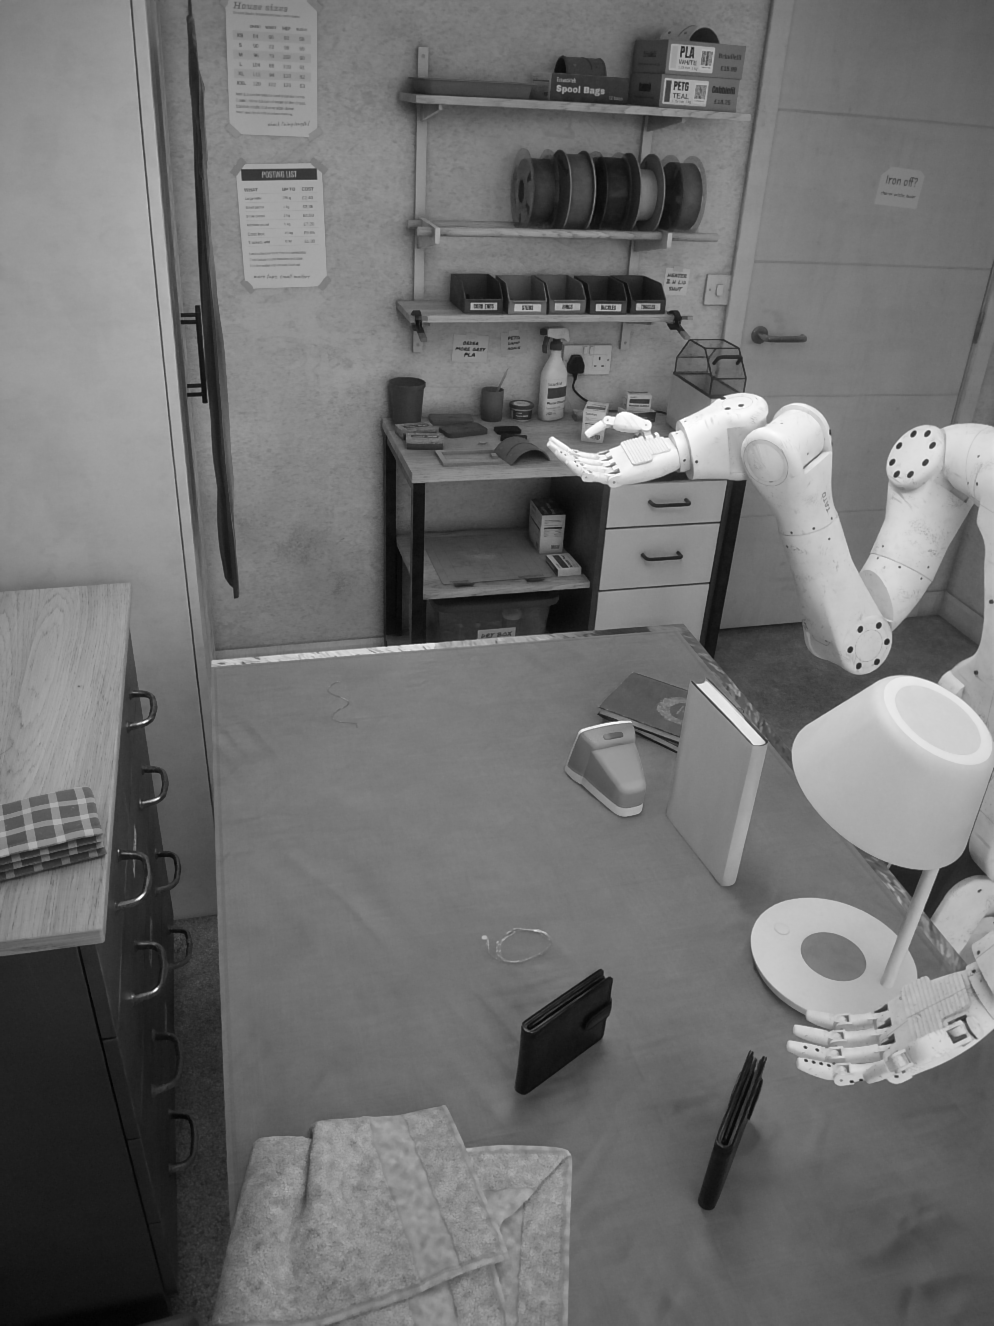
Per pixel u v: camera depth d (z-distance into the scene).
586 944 1.171
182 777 2.048
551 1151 0.927
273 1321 0.771
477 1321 0.792
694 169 2.543
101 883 1.116
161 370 1.642
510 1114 0.972
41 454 1.658
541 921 1.199
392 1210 0.862
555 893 1.241
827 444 1.294
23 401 1.609
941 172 2.882
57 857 1.125
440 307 2.619
